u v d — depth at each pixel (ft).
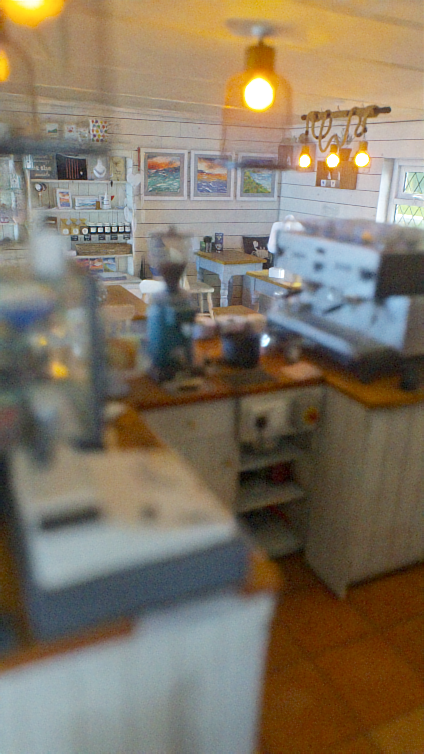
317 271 7.995
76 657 3.531
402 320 7.465
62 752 3.728
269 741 6.106
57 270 4.289
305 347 9.054
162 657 3.837
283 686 6.756
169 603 3.670
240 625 4.059
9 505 4.115
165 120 20.383
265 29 7.644
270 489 8.581
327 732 6.226
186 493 4.118
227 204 22.399
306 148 15.644
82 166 19.259
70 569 3.407
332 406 7.778
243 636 4.108
